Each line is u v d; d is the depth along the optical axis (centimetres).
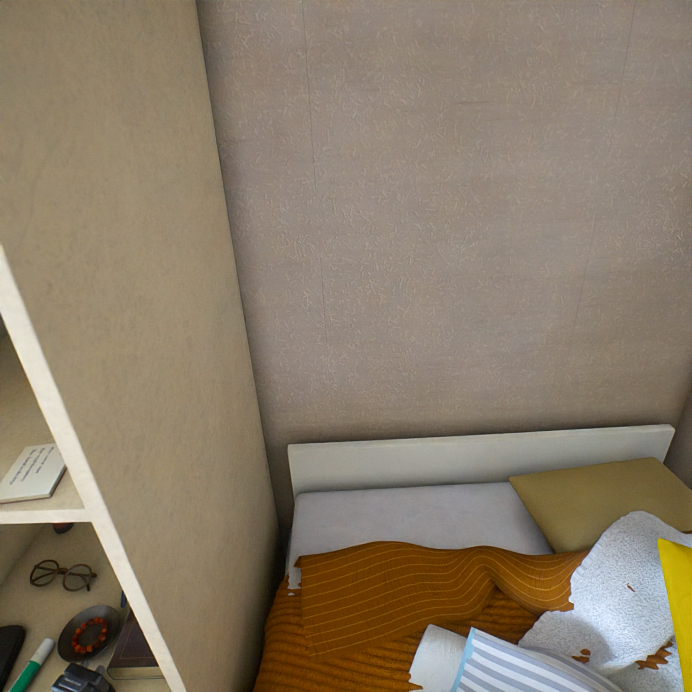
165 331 50.4
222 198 77.3
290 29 69.0
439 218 83.4
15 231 27.4
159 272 49.5
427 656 68.5
